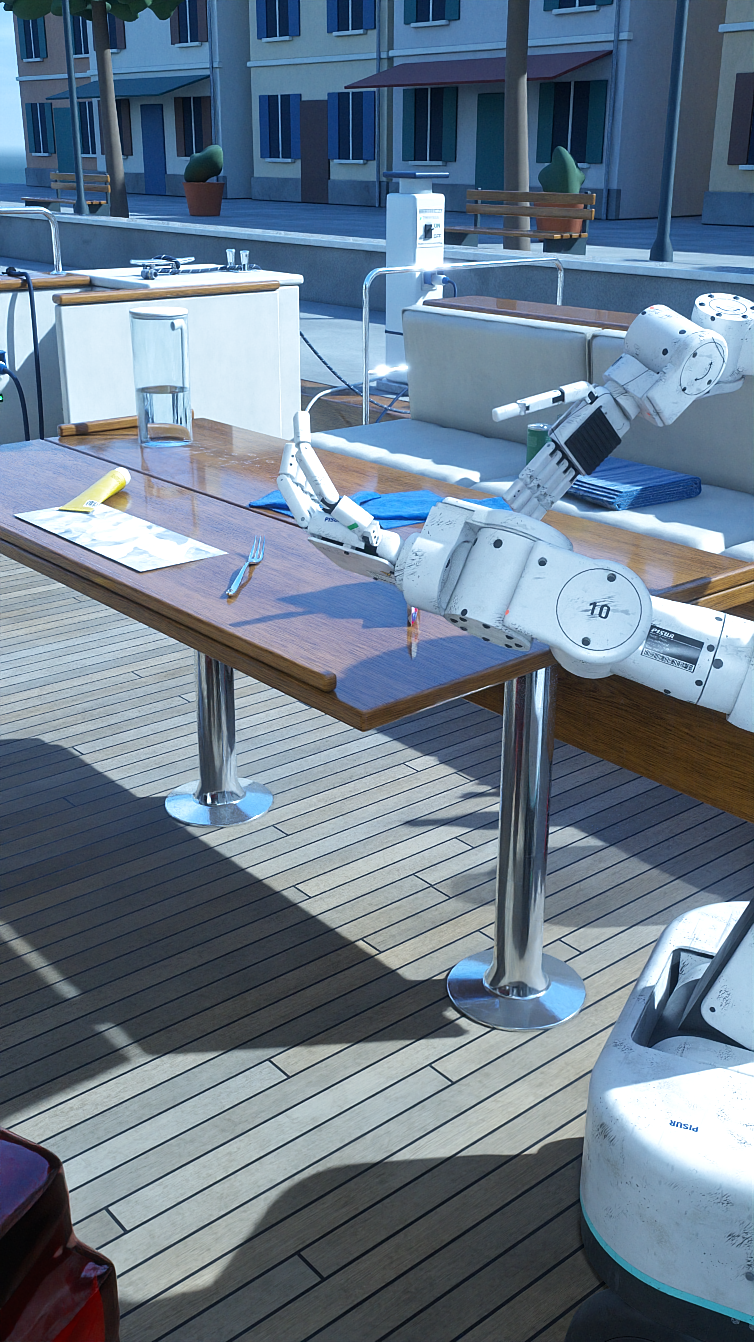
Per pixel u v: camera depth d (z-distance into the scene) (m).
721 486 3.293
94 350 4.430
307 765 2.873
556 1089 1.888
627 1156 1.253
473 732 3.043
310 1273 1.579
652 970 1.500
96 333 4.418
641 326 1.555
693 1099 1.297
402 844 2.548
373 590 1.680
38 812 2.662
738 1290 1.227
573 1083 1.900
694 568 1.770
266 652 1.436
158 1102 1.857
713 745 1.940
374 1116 1.832
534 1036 1.999
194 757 2.907
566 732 2.171
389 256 7.138
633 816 2.663
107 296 4.398
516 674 1.462
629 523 2.966
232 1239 1.627
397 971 2.154
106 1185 1.710
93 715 3.120
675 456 3.370
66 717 3.108
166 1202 1.683
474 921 2.295
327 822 2.630
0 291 4.667
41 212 4.772
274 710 3.155
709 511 3.081
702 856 2.514
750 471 3.210
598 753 2.127
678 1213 1.229
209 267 5.241
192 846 2.536
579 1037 1.998
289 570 1.759
